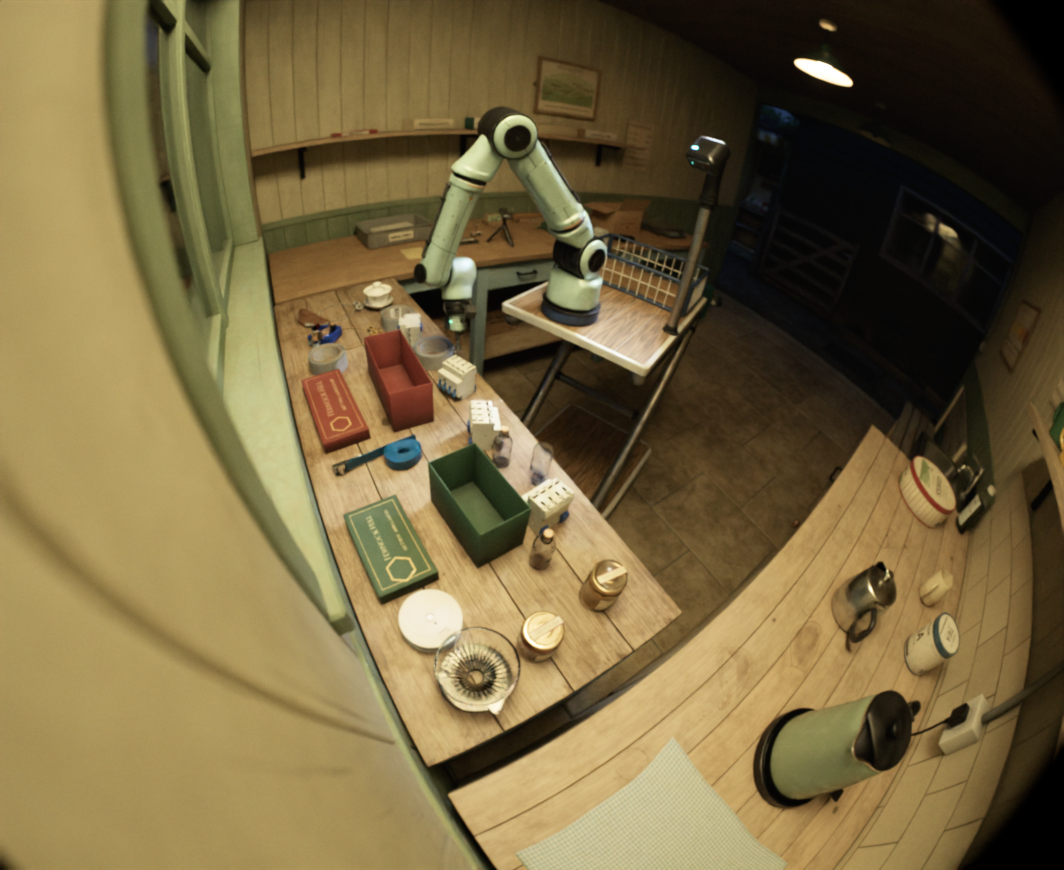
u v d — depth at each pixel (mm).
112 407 74
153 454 95
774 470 2038
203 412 155
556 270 1077
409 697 509
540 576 680
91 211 65
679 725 449
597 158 2395
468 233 2078
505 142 668
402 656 558
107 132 68
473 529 625
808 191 3590
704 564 1597
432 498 773
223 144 851
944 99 573
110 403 74
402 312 1304
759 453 2141
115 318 83
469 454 765
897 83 819
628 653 571
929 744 234
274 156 1552
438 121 1661
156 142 2476
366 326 1276
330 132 1603
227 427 193
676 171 2785
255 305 757
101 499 59
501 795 384
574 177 2441
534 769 414
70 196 53
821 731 304
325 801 93
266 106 1352
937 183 1931
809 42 1037
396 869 97
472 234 2033
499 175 2205
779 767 329
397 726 363
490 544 650
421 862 130
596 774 404
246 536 175
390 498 749
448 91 1718
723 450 2144
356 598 625
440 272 890
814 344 3398
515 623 613
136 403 90
